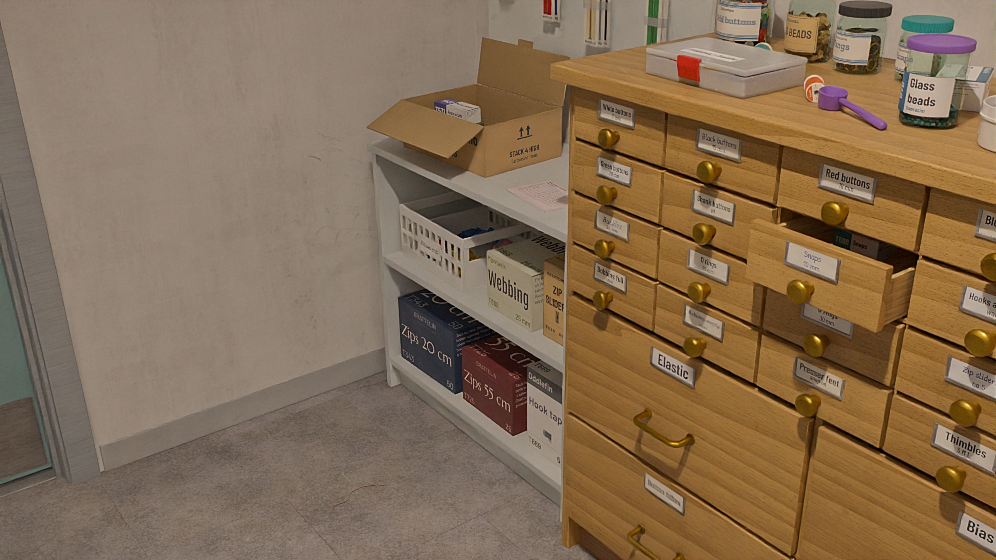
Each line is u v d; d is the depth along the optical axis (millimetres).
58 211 2018
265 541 2041
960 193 1087
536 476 2171
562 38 2190
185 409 2345
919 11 1532
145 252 2156
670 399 1603
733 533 1566
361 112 2360
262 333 2401
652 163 1511
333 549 2014
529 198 1955
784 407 1413
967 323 1145
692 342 1487
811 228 1375
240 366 2395
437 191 2463
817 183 1261
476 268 2225
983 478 1182
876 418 1284
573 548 2005
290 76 2221
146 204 2122
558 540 2028
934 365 1194
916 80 1204
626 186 1554
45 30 1892
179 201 2163
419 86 2433
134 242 2134
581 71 1538
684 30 1898
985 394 1148
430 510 2122
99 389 2199
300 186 2329
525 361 2239
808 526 1431
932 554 1270
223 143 2179
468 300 2195
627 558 1820
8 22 1851
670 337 1564
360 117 2363
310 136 2300
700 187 1426
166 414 2319
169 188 2140
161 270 2192
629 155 1547
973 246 1114
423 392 2509
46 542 2052
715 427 1534
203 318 2293
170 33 2032
